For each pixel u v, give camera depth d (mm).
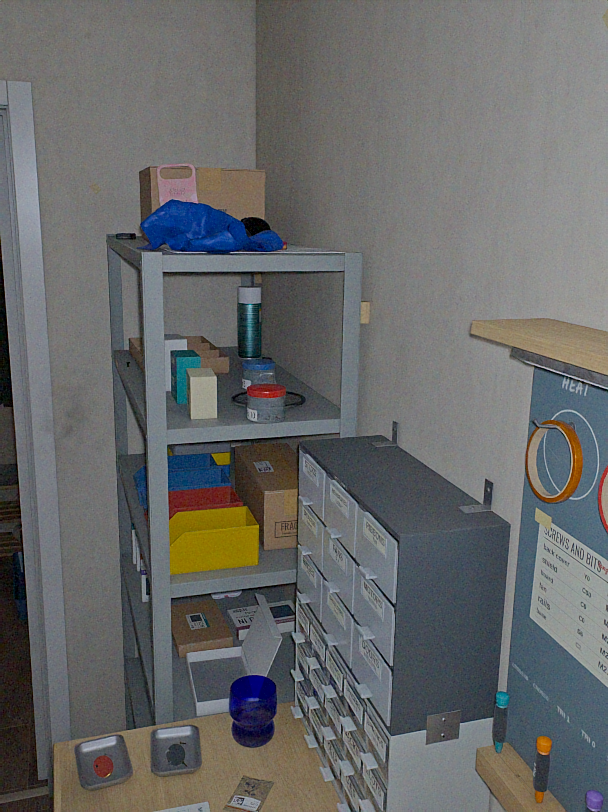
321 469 1428
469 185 1118
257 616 1779
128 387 1783
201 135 2182
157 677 1535
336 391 1699
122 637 2461
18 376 2310
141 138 2139
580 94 880
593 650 882
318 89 1702
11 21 1988
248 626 1900
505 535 1056
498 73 1033
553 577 945
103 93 2086
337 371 1686
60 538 2318
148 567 1574
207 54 2139
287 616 1950
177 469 1894
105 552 2380
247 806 1285
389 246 1392
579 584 898
